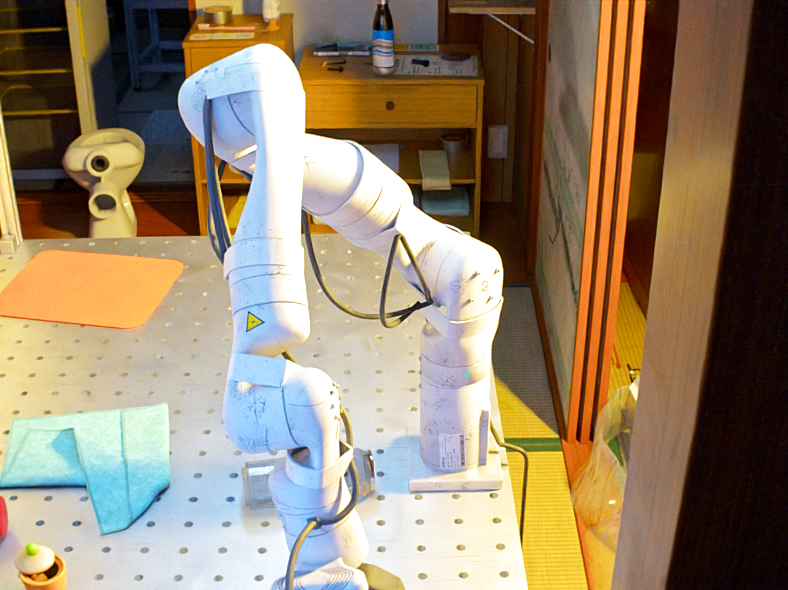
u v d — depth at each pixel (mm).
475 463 1542
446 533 1456
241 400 1006
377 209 1247
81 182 3944
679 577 637
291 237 1055
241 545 1436
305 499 1034
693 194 585
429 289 1390
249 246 1038
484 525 1469
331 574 1042
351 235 1275
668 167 642
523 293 3688
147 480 1526
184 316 1934
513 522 1473
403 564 1406
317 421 997
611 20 2493
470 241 1407
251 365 1013
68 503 1504
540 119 3498
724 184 526
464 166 3937
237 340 1026
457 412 1486
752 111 497
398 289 2012
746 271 538
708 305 557
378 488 1536
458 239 1411
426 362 1472
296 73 1117
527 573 2564
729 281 540
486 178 4251
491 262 1398
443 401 1481
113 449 1606
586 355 2900
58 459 1581
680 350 616
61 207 4285
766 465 597
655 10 3495
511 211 4222
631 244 3728
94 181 3942
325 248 2150
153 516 1483
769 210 521
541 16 3334
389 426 1659
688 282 598
